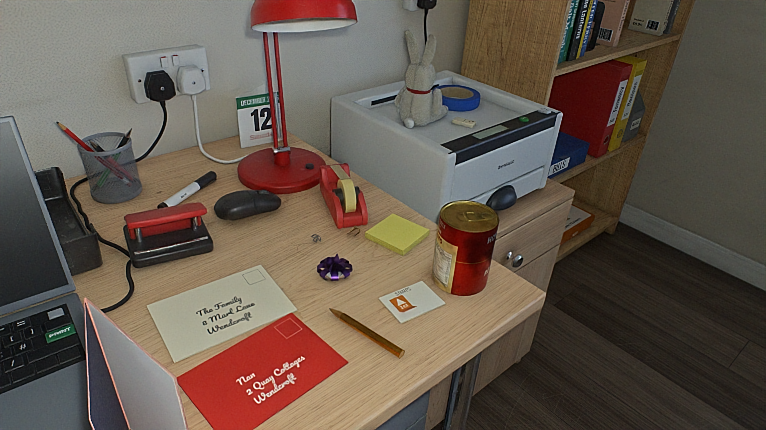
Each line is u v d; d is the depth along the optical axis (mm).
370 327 676
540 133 1123
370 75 1356
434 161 965
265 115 1091
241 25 1067
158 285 723
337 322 681
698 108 1943
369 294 730
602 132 1745
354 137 1135
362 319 688
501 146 1044
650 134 2108
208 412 555
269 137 1121
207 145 1099
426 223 890
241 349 631
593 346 1675
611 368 1601
